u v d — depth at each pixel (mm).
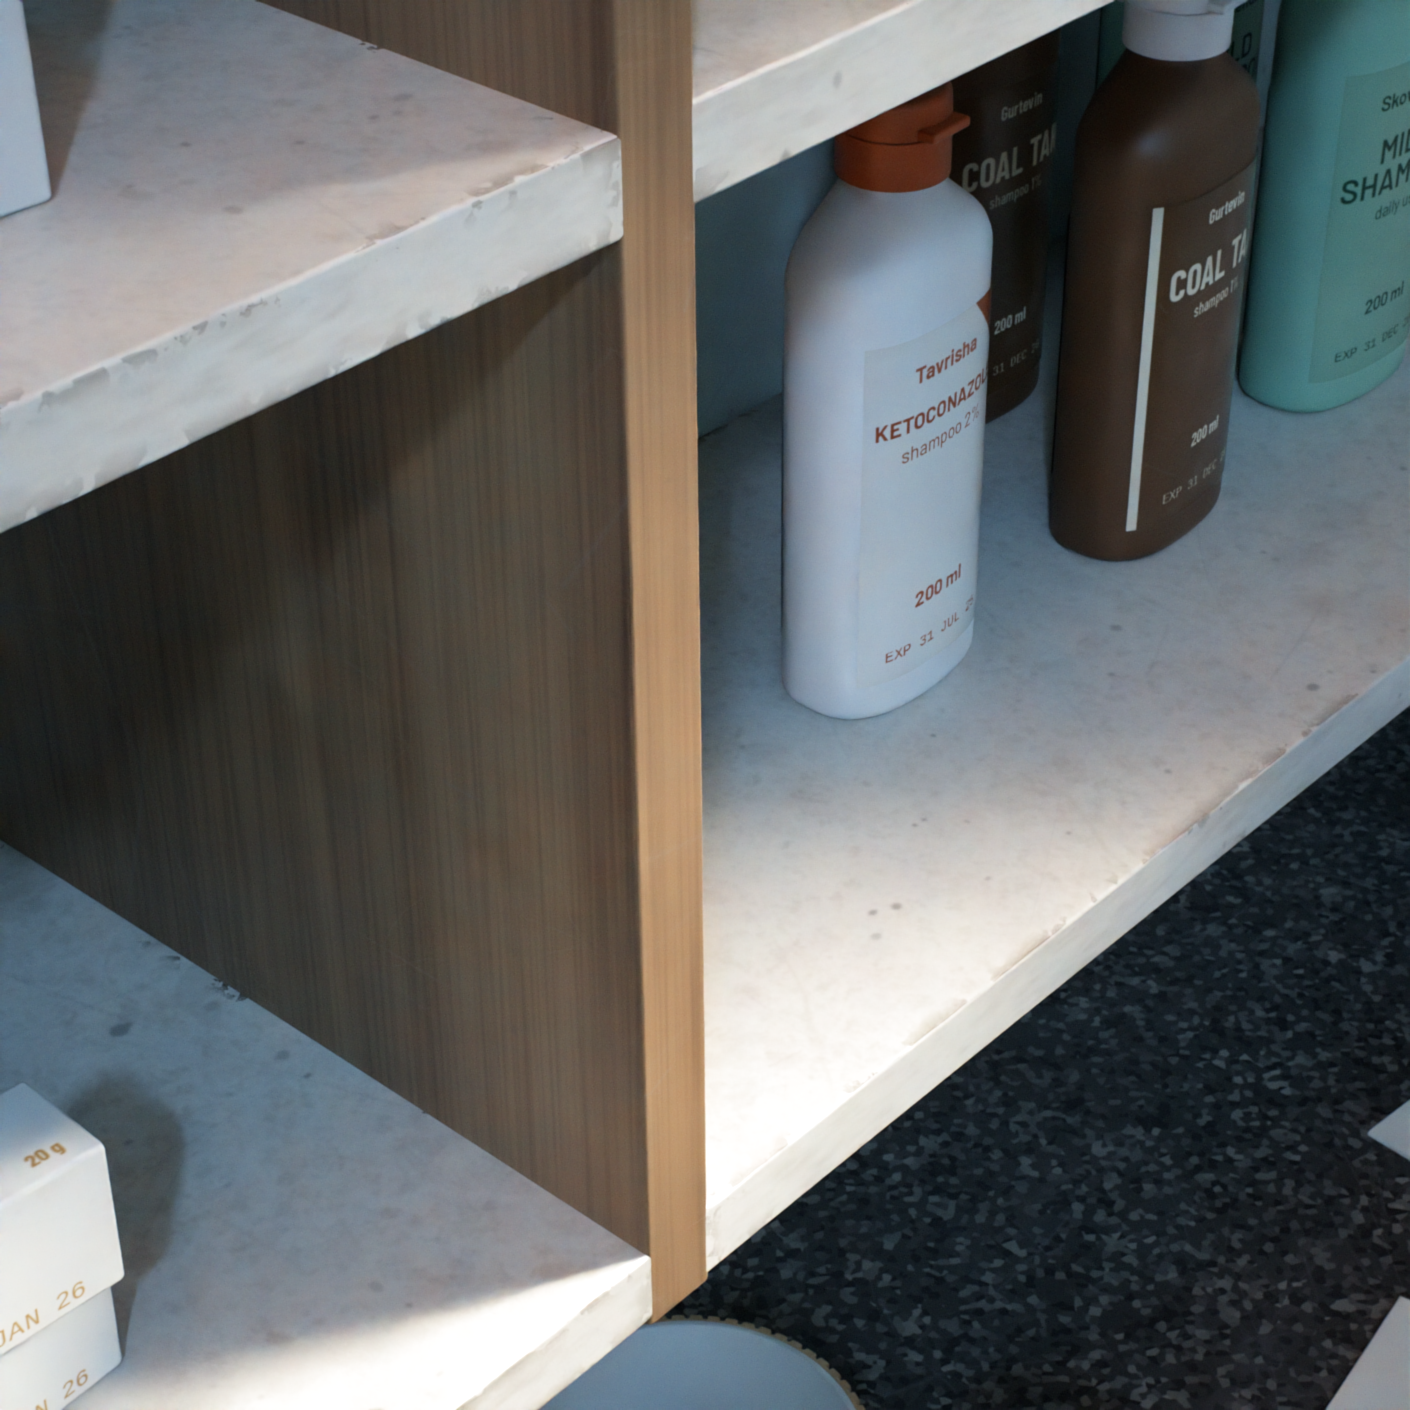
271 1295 589
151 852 665
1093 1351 979
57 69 484
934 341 701
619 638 517
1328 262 851
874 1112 647
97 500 615
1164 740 744
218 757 627
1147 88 748
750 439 871
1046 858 704
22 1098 539
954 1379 969
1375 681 765
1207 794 725
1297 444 866
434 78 481
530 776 553
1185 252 764
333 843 611
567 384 496
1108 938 703
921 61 515
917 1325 988
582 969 569
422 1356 576
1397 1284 1004
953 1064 667
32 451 398
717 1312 994
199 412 418
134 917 684
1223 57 754
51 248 430
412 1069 628
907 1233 1023
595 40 457
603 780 538
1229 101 756
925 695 761
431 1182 615
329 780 601
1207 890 1179
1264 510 836
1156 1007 1121
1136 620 789
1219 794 725
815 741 744
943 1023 656
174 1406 566
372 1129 628
